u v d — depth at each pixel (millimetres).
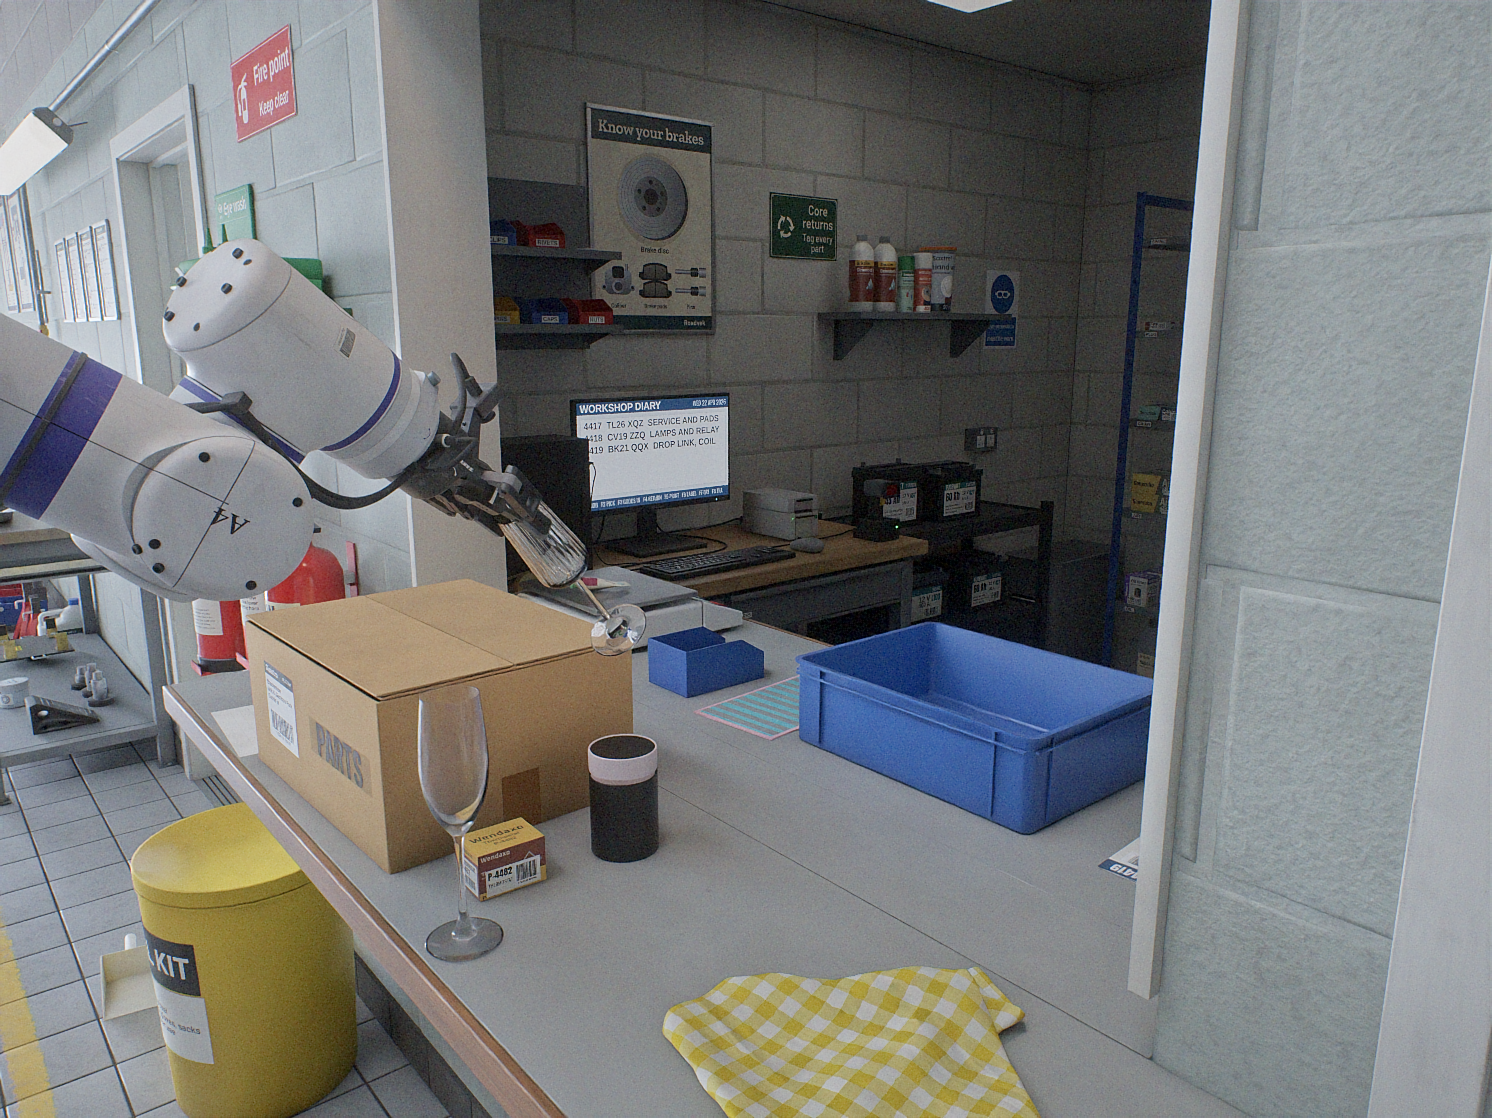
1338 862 703
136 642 4183
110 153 3334
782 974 915
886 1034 842
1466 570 612
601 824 1140
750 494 3285
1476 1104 646
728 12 3147
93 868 3062
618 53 2938
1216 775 763
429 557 1847
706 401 3100
